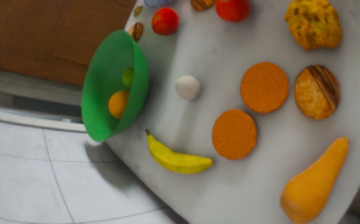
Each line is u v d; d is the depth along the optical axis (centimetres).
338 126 17.9
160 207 38.2
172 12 36.4
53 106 133.1
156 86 42.2
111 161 50.3
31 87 105.7
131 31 51.1
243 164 27.0
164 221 33.8
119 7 128.9
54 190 28.3
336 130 18.1
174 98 38.1
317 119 19.9
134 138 45.2
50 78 112.1
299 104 21.7
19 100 108.1
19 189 22.0
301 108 21.6
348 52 16.8
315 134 20.3
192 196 32.1
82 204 29.0
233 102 29.6
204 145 32.1
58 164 37.1
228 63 31.0
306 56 22.0
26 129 42.7
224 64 31.5
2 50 74.9
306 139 21.1
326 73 18.9
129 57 47.5
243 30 29.5
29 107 116.8
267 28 26.5
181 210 33.2
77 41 117.4
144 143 42.5
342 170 16.3
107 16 125.4
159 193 37.6
